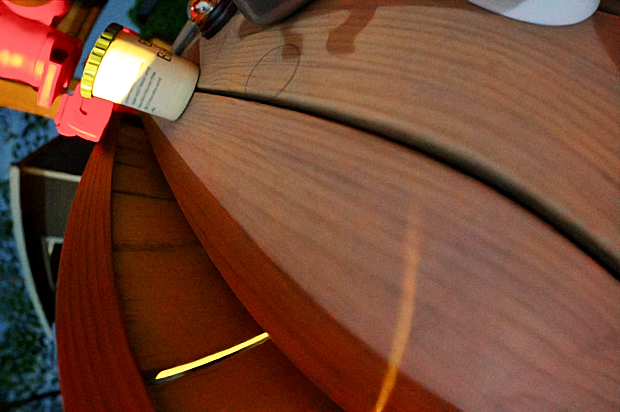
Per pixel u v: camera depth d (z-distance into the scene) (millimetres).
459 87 62
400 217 74
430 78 69
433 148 73
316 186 98
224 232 137
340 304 83
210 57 217
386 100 81
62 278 58
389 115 79
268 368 121
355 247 83
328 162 95
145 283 132
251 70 147
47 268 1701
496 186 62
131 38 138
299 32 121
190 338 113
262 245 114
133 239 165
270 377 114
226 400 83
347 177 89
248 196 126
